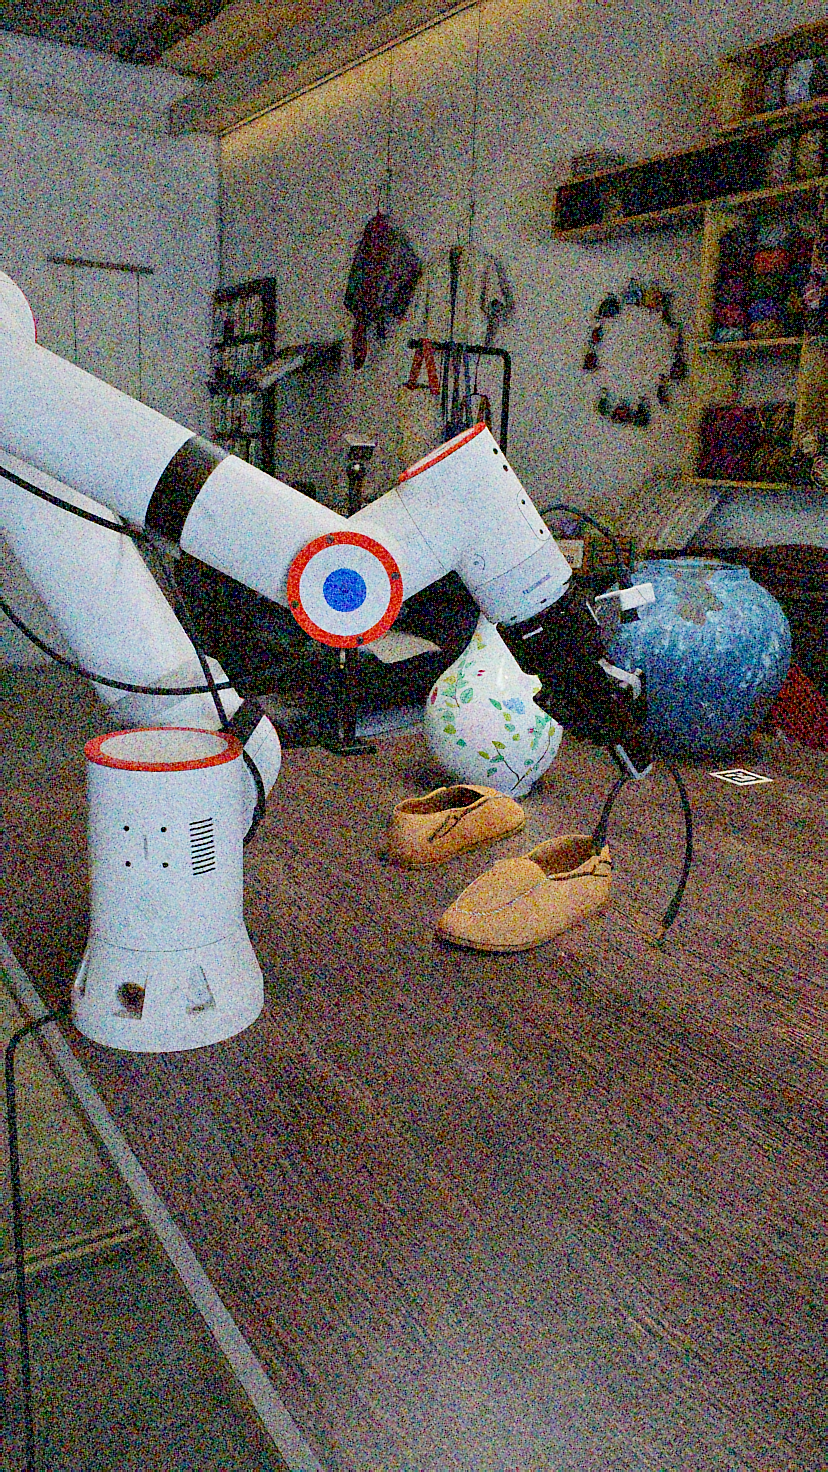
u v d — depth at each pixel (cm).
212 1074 80.0
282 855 123.1
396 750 167.6
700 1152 73.0
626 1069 82.6
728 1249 64.1
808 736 293.0
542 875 104.8
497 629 92.0
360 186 541.8
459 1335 57.2
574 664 91.1
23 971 94.7
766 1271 62.5
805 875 122.7
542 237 434.3
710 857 127.2
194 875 81.9
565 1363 55.7
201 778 80.5
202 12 558.5
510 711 140.2
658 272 385.6
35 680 642.3
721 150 345.0
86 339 653.8
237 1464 154.0
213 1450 156.0
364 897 112.4
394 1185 68.7
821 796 152.1
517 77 437.5
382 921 106.9
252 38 593.1
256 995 87.6
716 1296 60.5
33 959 96.6
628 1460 50.4
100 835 81.8
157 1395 164.6
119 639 92.7
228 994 84.8
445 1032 86.9
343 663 298.4
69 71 618.1
